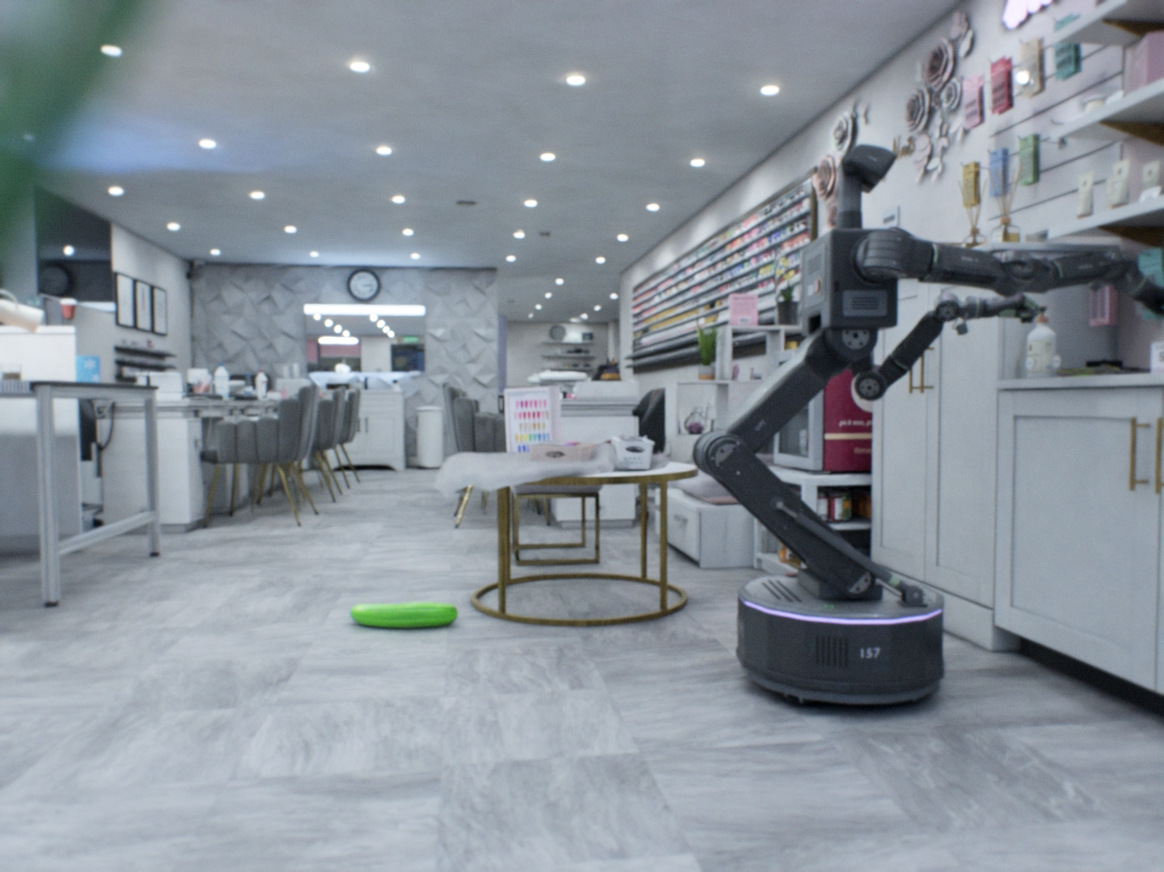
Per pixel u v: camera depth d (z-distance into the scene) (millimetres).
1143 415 2001
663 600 3027
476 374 10152
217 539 4779
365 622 2891
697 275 7122
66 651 2626
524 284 11589
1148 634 1993
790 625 2087
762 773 1747
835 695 2049
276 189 6388
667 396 4629
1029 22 3030
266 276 9774
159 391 5563
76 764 1803
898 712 2086
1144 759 1808
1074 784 1691
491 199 6729
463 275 10089
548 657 2546
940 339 2865
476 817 1566
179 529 5034
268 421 5201
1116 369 2214
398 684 2307
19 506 4322
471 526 5243
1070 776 1727
